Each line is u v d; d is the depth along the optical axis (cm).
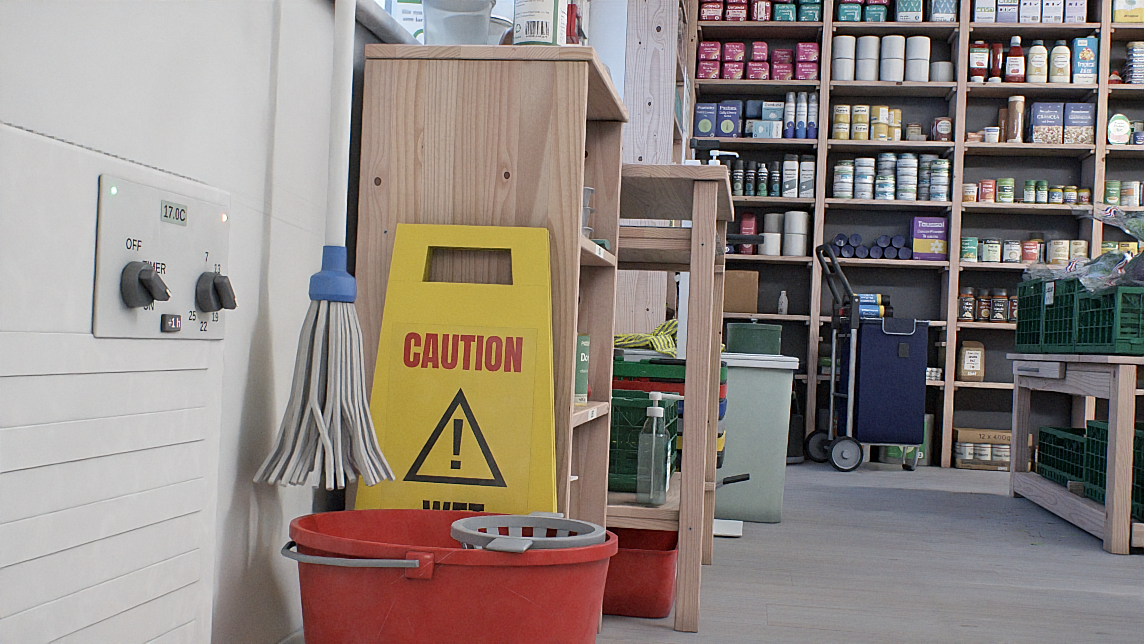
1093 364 329.8
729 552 283.9
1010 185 523.9
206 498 104.3
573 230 157.7
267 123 138.4
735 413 334.5
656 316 478.0
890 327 491.4
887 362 492.0
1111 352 311.6
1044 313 386.6
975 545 311.0
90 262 84.7
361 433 138.6
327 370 141.2
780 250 548.2
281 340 145.2
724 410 279.3
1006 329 542.1
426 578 122.1
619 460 226.5
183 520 100.3
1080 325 345.3
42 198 78.7
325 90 156.1
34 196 77.8
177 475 98.9
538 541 126.3
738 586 243.9
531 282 155.1
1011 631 214.2
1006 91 531.2
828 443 518.1
